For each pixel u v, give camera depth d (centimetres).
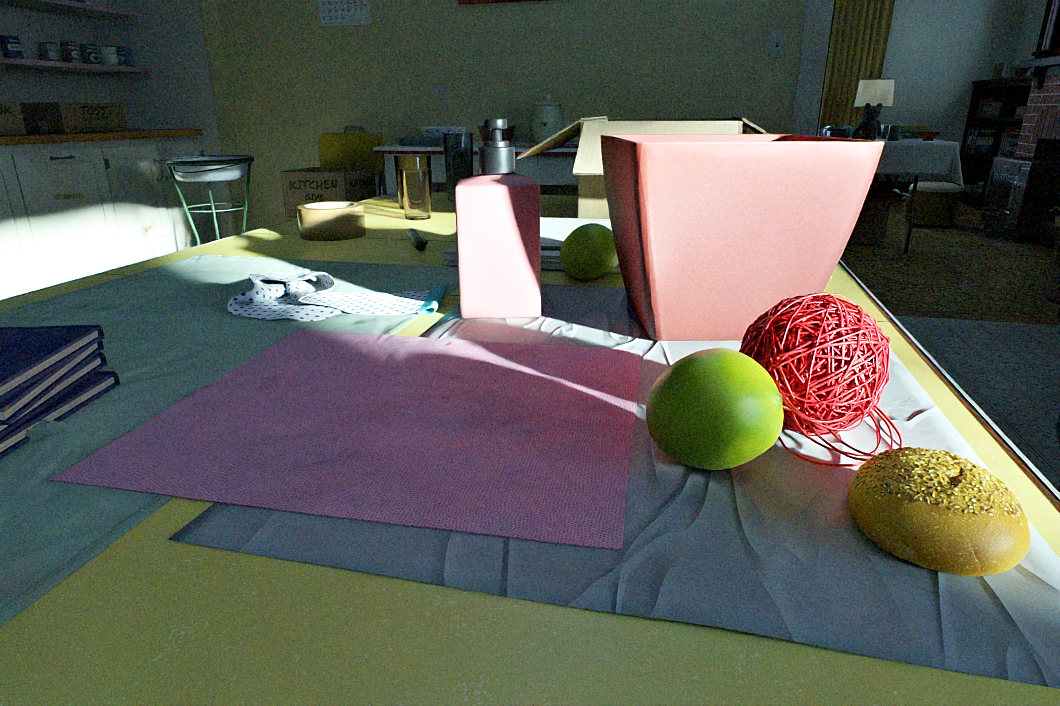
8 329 48.1
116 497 34.9
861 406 37.3
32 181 277.5
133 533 32.1
